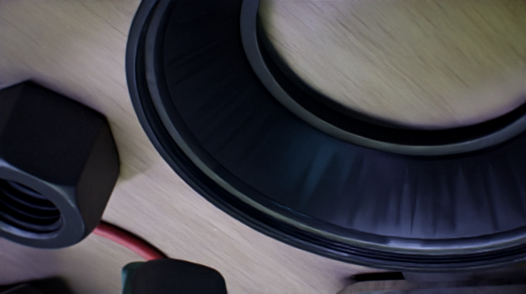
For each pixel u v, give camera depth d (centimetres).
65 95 18.3
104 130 18.5
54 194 17.5
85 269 23.9
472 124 16.5
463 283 19.9
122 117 18.5
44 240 19.0
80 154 17.8
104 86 17.9
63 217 18.1
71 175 17.5
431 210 16.6
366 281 20.9
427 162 16.6
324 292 22.2
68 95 18.3
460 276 19.8
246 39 15.3
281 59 16.3
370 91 16.4
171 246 22.0
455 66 15.5
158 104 15.0
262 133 16.4
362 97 16.6
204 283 11.2
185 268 11.5
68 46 17.2
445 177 16.5
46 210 19.4
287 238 16.8
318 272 21.6
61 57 17.5
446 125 16.7
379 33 15.3
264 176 16.6
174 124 15.4
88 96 18.2
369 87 16.4
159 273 11.3
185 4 13.6
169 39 14.1
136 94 14.4
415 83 16.0
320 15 15.3
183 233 21.5
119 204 21.1
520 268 19.1
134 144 19.1
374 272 21.1
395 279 21.1
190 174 15.9
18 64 17.9
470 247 16.3
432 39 15.1
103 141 18.5
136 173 20.0
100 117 18.7
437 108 16.4
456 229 16.4
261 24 15.7
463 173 16.4
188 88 15.2
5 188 19.3
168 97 15.0
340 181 16.9
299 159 16.7
